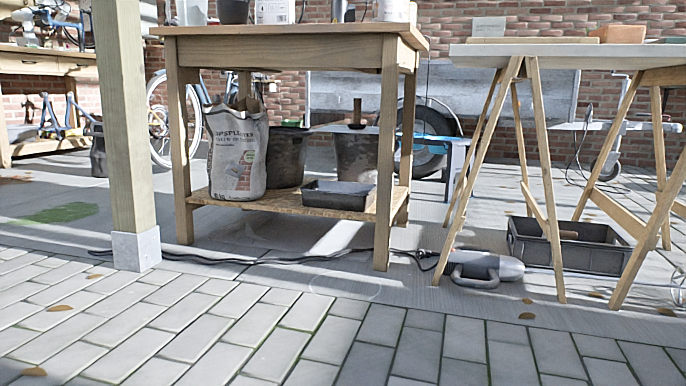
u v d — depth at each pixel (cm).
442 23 434.6
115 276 148.5
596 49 121.2
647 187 316.1
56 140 370.7
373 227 206.8
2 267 153.3
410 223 216.0
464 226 213.2
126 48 136.8
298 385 96.2
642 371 103.9
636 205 262.5
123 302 131.2
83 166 344.9
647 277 157.6
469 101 317.2
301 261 162.0
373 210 162.5
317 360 105.7
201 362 103.4
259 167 170.2
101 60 137.5
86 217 213.0
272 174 189.1
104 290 138.3
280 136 182.2
